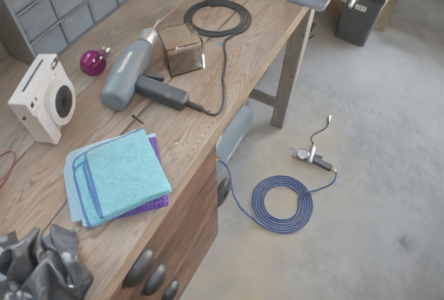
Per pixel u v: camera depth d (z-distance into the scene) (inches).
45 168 20.99
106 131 22.90
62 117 22.09
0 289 15.93
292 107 71.00
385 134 67.62
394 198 58.88
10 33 23.71
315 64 79.44
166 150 22.12
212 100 24.77
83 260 17.59
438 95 75.58
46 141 21.89
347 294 48.84
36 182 20.34
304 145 65.36
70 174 20.60
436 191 59.77
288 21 31.11
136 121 23.47
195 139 22.69
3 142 22.10
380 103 72.80
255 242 53.91
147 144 21.25
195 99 24.79
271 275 50.75
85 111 23.94
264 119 68.86
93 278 16.49
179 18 30.92
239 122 54.46
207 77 26.18
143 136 21.67
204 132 23.05
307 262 52.01
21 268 15.19
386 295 48.51
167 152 22.03
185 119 23.67
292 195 59.03
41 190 20.02
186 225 31.57
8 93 25.04
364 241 54.06
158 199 19.45
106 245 18.21
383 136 67.29
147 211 19.57
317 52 82.21
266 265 51.69
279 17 31.45
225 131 52.26
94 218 18.33
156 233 24.44
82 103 24.40
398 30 91.07
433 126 69.52
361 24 78.74
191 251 38.90
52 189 20.11
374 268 51.25
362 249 53.23
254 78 26.92
